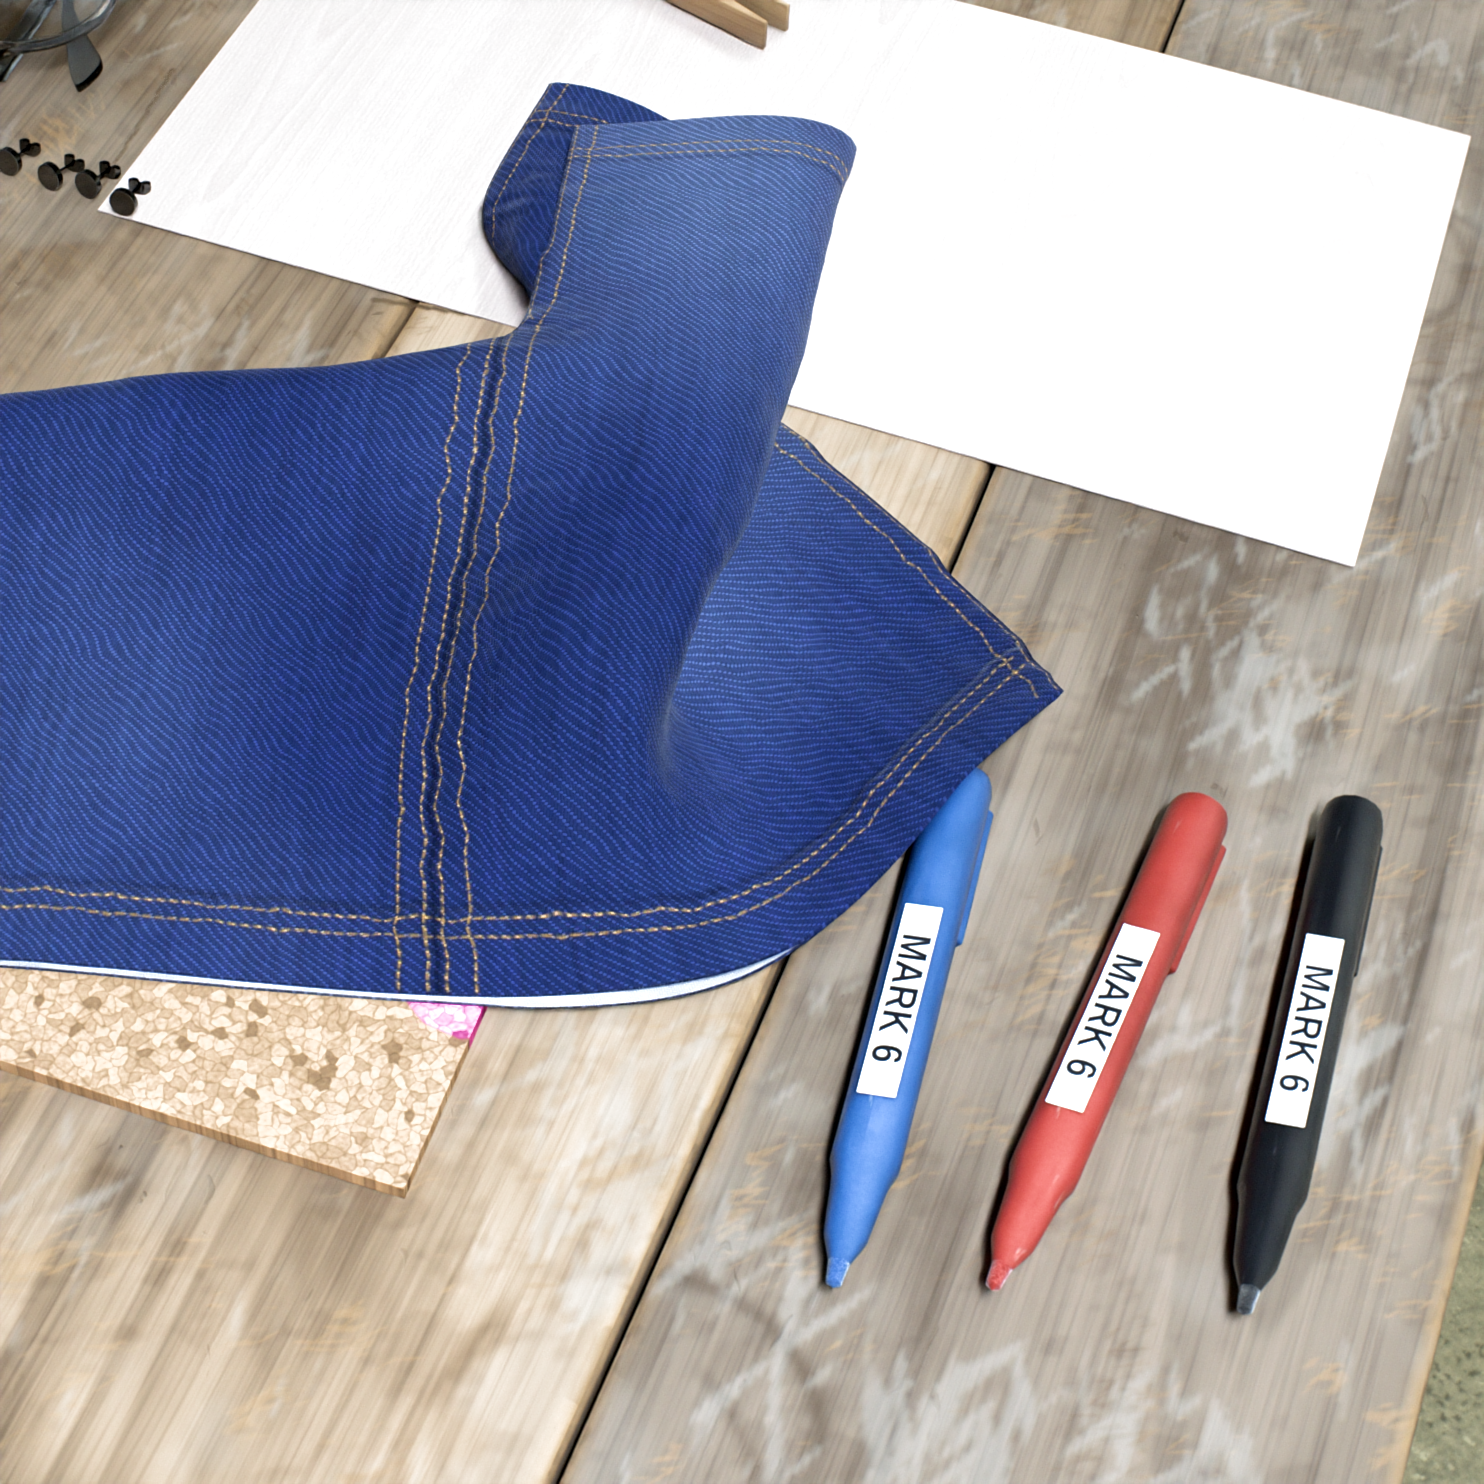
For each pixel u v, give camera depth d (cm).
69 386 74.0
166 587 71.5
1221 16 89.1
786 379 75.4
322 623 70.8
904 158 84.3
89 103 86.1
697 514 70.1
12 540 71.9
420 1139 62.2
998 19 88.7
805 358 78.7
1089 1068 62.0
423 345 79.2
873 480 75.8
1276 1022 63.5
